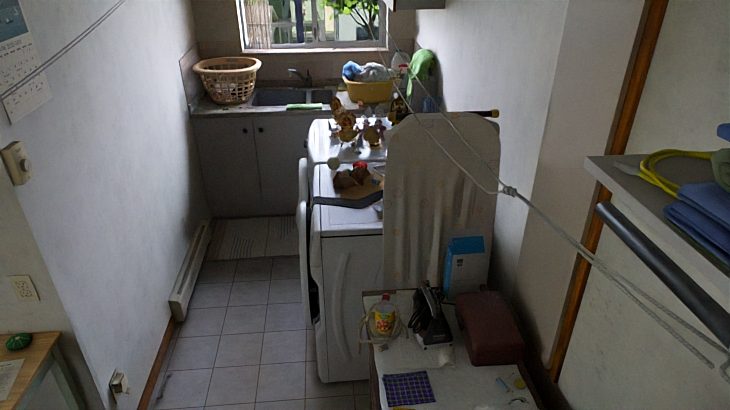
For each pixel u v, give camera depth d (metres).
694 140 1.022
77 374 1.936
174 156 3.143
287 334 2.911
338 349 2.463
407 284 2.189
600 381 1.430
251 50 3.996
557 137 1.548
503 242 2.173
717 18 0.949
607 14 1.249
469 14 2.508
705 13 0.977
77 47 1.957
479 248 1.919
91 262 1.987
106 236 2.132
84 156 1.971
